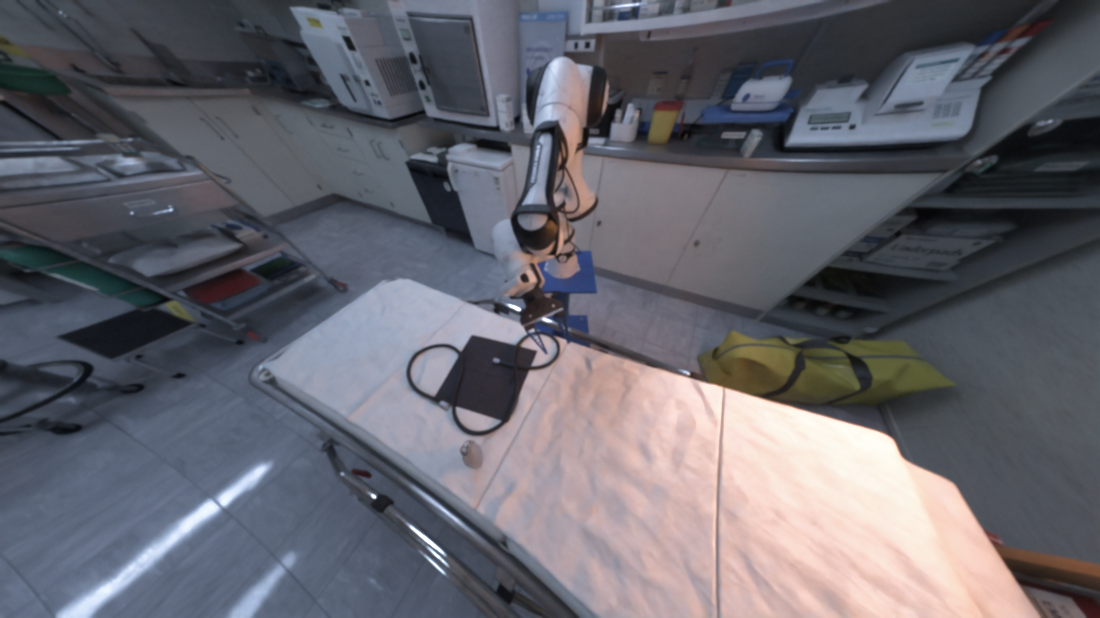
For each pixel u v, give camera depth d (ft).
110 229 4.220
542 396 2.506
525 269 1.793
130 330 5.115
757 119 3.767
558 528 1.805
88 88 6.817
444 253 7.931
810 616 1.410
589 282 3.755
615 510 1.803
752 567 1.527
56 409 4.625
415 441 2.274
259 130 8.161
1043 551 3.116
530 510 1.909
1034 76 3.250
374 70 5.752
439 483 2.063
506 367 2.729
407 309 3.348
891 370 3.867
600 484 1.927
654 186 4.658
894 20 3.830
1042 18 3.571
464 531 1.999
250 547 3.643
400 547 3.503
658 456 1.972
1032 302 3.785
